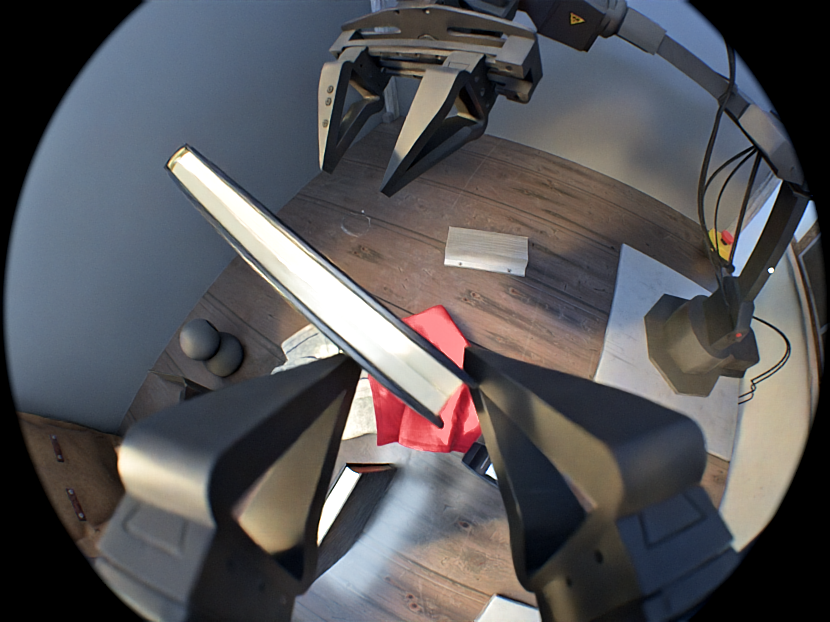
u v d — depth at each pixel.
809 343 0.236
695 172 0.489
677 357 0.392
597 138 0.604
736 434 0.396
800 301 0.292
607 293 0.498
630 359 0.423
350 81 0.173
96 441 0.311
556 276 0.524
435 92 0.123
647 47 0.121
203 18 0.259
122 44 0.174
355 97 0.697
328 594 0.297
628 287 0.488
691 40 0.259
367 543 0.338
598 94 0.508
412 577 0.310
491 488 0.366
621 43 0.372
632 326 0.450
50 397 0.256
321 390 0.068
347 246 0.593
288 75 0.489
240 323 0.525
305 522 0.054
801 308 0.286
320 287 0.087
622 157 0.601
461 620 0.270
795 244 0.318
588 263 0.534
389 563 0.322
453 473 0.382
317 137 0.664
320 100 0.162
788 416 0.252
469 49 0.120
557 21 0.147
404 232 0.599
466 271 0.542
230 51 0.348
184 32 0.251
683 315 0.378
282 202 0.672
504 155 0.718
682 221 0.583
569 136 0.647
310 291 0.087
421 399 0.081
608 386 0.052
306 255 0.089
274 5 0.347
